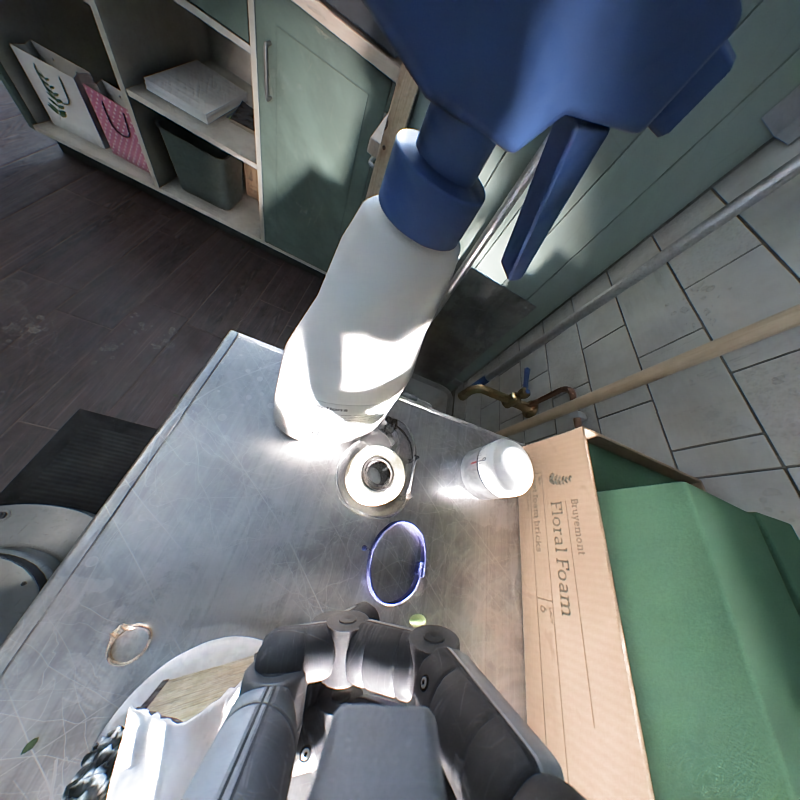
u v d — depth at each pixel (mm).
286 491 228
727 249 449
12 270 914
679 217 546
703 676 165
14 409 785
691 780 155
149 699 135
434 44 54
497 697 65
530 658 253
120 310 1007
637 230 587
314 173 1026
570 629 231
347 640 91
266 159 1014
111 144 1117
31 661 143
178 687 145
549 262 676
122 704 150
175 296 1116
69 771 135
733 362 392
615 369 556
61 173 1115
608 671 198
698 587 181
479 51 56
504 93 62
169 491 195
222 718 122
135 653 159
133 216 1175
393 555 245
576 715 206
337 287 112
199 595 180
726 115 434
